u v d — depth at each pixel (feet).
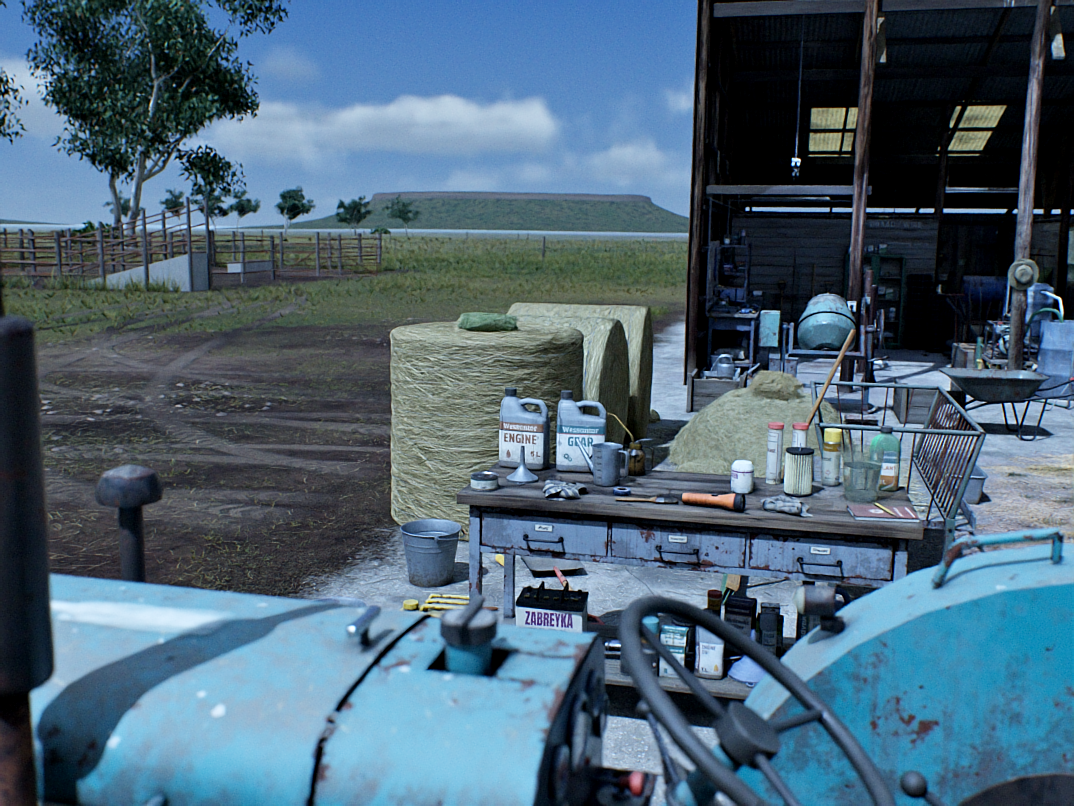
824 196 74.949
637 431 29.201
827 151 65.222
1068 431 32.702
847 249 56.299
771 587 17.912
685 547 12.094
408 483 20.737
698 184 40.175
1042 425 33.687
